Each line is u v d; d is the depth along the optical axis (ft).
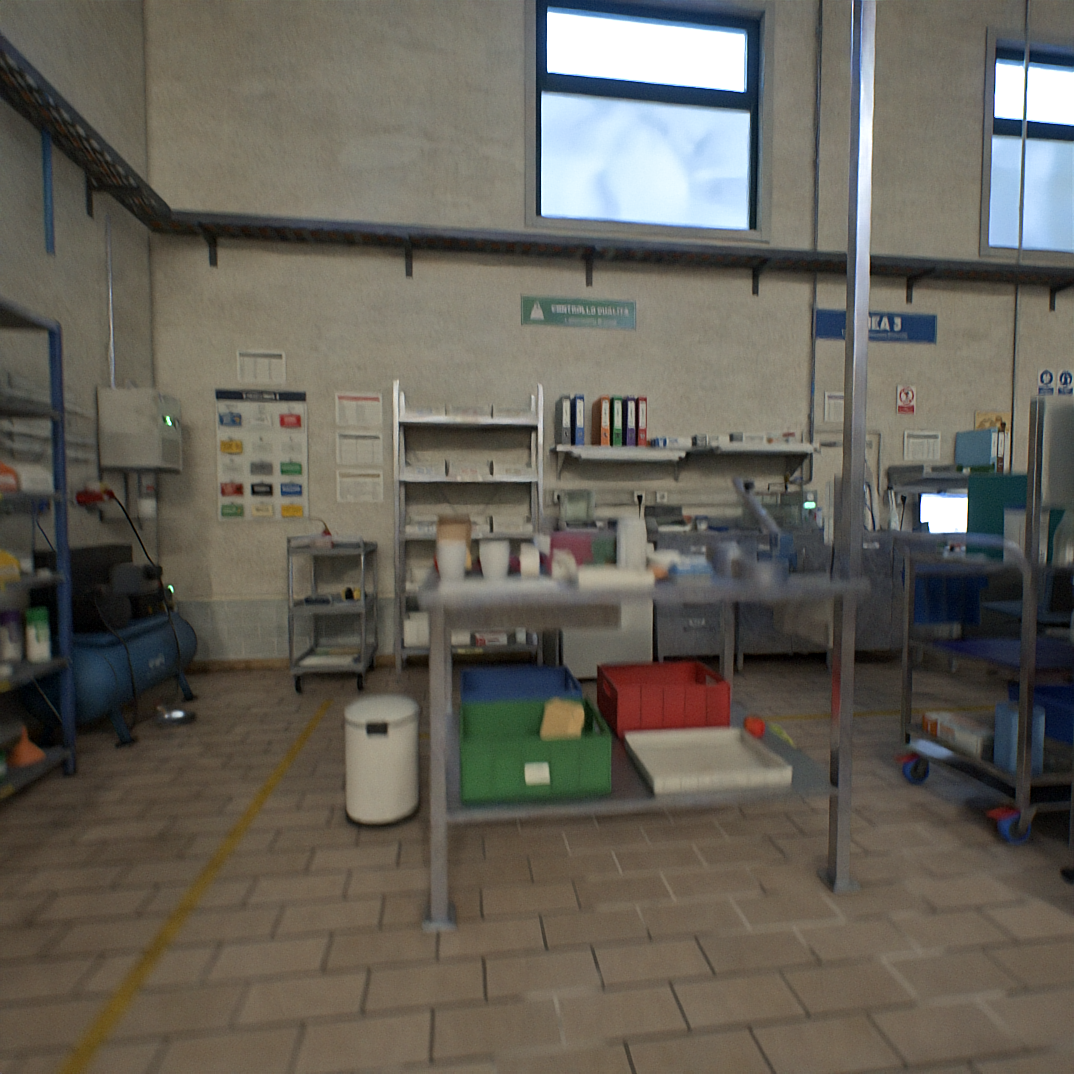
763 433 13.573
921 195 13.848
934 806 6.689
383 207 12.251
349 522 12.426
